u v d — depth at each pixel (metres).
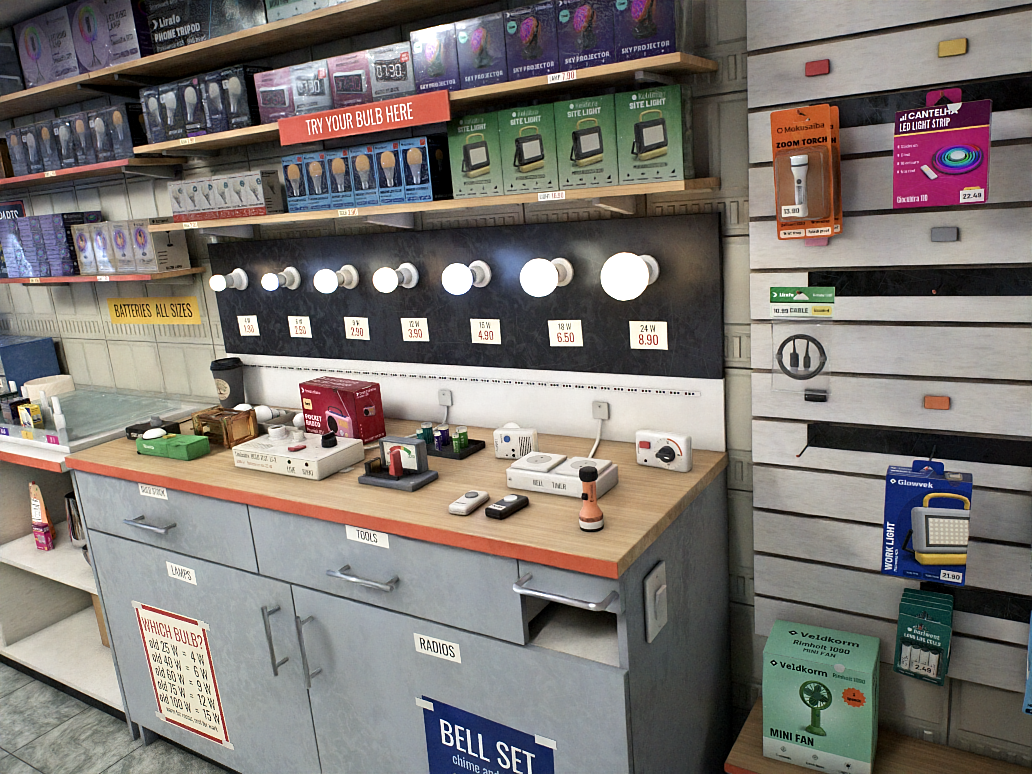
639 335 1.731
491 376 1.977
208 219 2.214
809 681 1.535
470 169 1.710
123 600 2.149
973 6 1.277
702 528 1.603
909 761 1.577
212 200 2.187
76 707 2.549
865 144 1.408
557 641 1.427
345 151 1.885
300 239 2.206
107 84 2.333
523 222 1.840
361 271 2.115
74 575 2.423
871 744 1.506
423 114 1.660
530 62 1.546
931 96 1.234
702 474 1.583
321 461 1.738
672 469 1.614
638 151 1.516
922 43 1.326
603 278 1.586
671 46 1.402
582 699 1.374
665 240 1.648
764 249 1.544
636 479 1.587
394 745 1.681
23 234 2.677
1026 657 1.474
